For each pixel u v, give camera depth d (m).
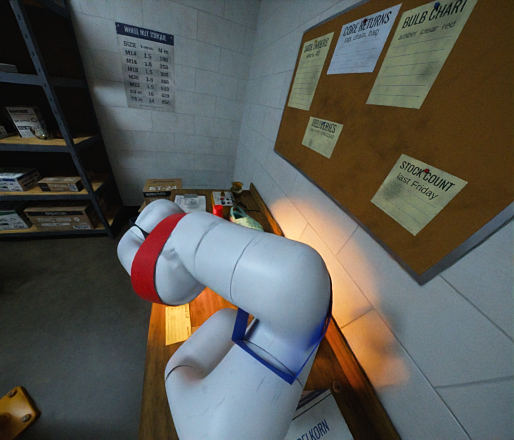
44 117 1.056
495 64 0.181
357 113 0.426
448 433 0.239
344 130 0.476
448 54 0.229
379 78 0.353
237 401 0.098
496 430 0.185
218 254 0.138
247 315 0.161
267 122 1.054
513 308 0.188
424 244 0.296
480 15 0.184
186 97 1.351
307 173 0.668
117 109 1.227
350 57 0.420
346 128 0.468
